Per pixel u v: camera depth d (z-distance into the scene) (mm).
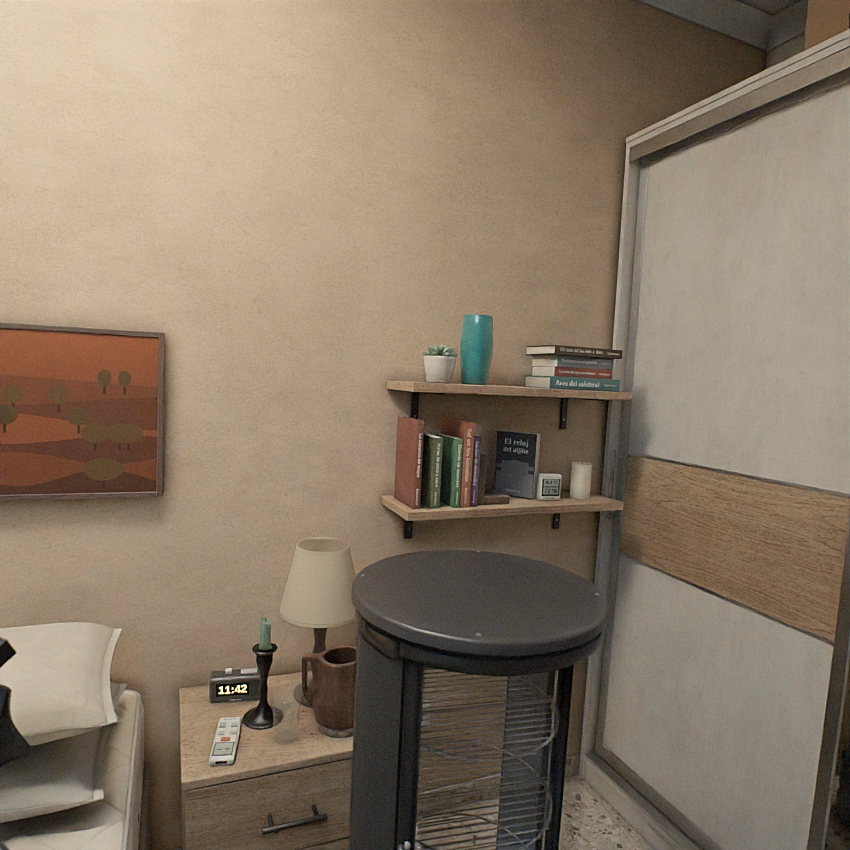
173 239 1435
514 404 1845
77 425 1368
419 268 1685
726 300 1601
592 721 2044
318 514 1638
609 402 1958
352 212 1597
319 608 1411
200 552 1527
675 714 1736
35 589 1389
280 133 1507
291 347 1568
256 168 1493
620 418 1966
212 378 1499
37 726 958
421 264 1686
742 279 1555
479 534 1840
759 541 1498
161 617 1504
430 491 1564
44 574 1394
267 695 1407
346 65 1554
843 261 1314
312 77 1524
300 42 1504
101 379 1379
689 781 1682
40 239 1329
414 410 1711
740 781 1528
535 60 1764
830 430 1337
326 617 1412
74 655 1127
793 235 1424
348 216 1593
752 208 1529
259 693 1484
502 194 1763
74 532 1410
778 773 1431
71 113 1328
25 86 1289
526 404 1862
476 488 1611
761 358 1502
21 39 1278
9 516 1355
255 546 1580
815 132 1374
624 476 1952
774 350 1468
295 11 1492
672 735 1745
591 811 1895
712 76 2032
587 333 1926
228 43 1440
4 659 697
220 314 1492
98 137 1353
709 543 1640
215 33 1426
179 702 1475
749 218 1537
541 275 1840
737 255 1570
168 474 1480
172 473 1483
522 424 1863
